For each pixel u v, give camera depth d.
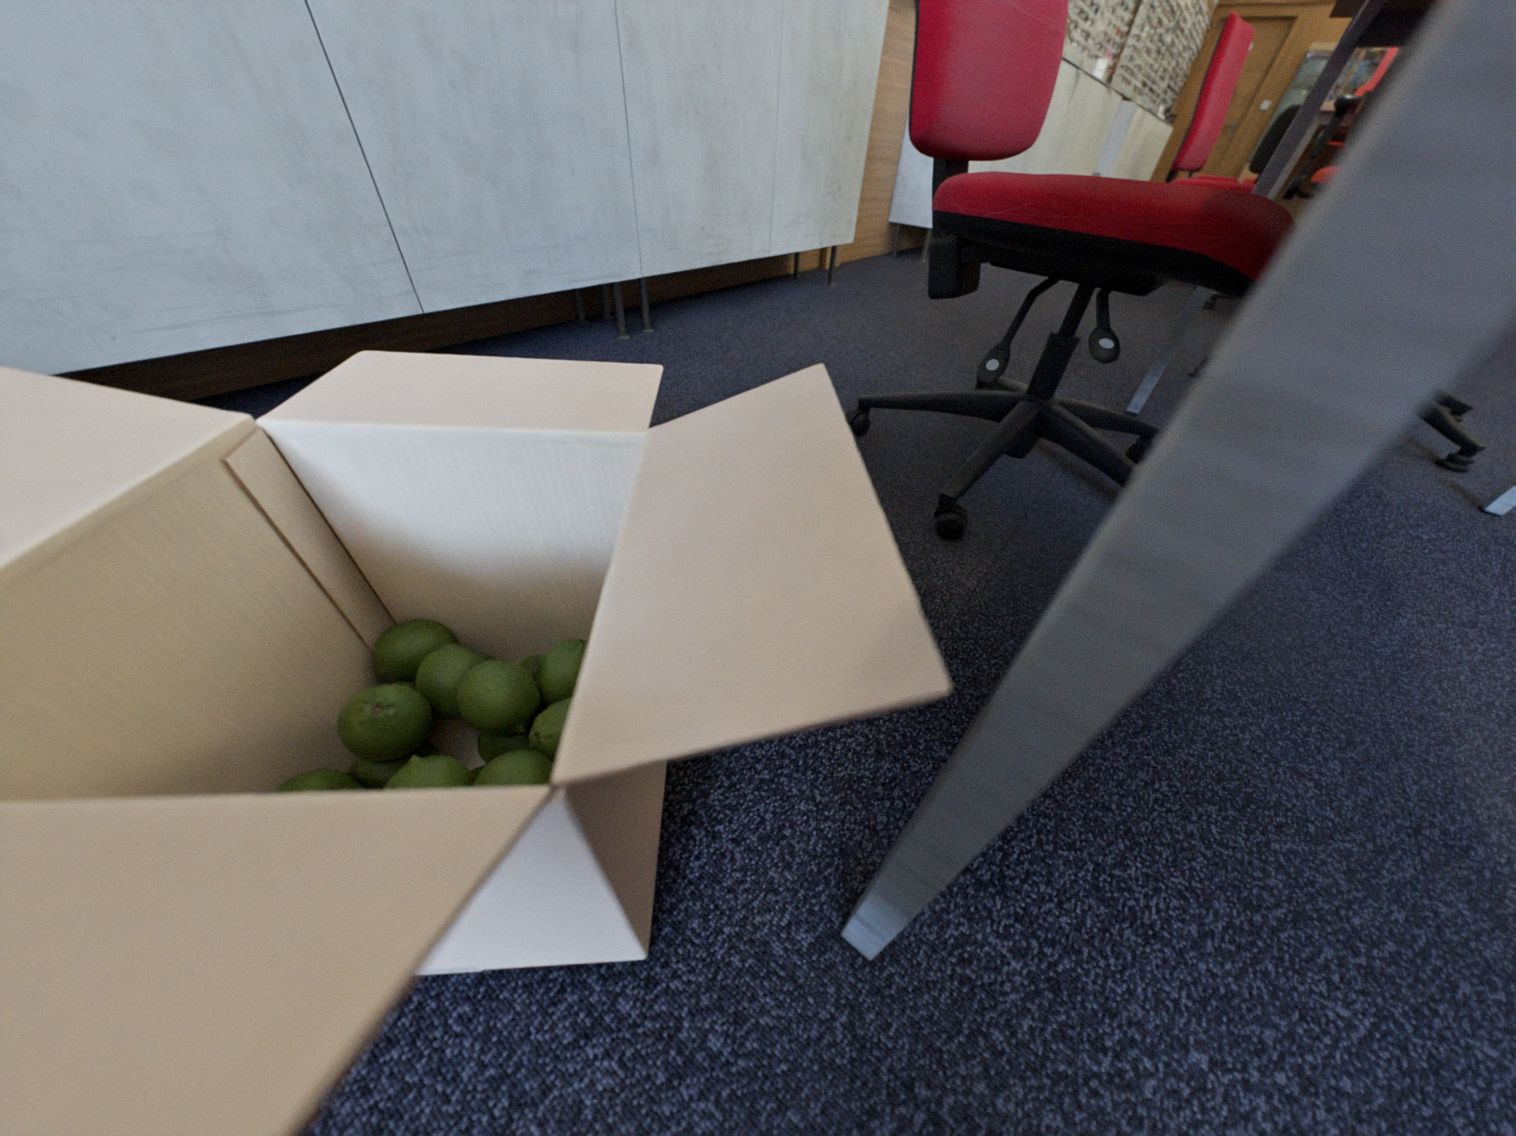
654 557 0.262
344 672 0.458
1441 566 0.881
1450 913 0.457
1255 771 0.552
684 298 1.871
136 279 0.724
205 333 0.800
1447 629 0.755
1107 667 0.141
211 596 0.339
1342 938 0.435
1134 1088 0.356
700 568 0.241
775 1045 0.359
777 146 1.555
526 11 0.934
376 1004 0.095
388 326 1.219
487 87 0.939
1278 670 0.667
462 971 0.373
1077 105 3.534
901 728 0.561
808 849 0.459
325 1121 0.318
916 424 1.173
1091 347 0.631
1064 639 0.144
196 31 0.673
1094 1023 0.381
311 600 0.421
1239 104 7.235
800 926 0.414
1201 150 2.692
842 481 0.252
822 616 0.194
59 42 0.604
